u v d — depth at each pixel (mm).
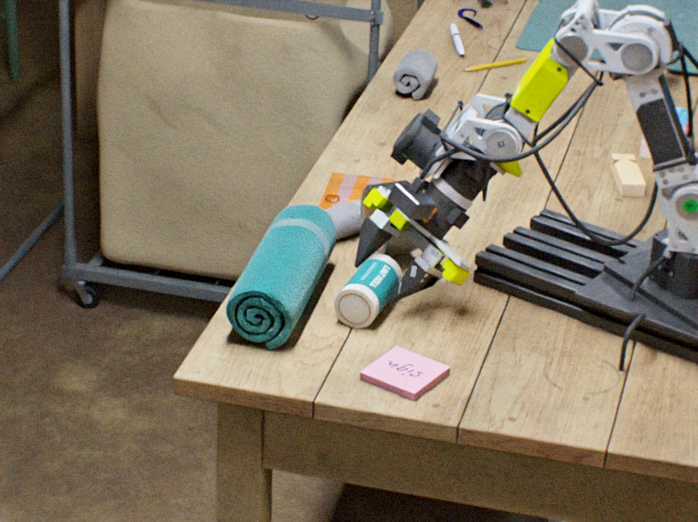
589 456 2141
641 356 2316
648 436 2160
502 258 2440
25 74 5128
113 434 3610
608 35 2210
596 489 2211
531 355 2309
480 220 2623
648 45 2205
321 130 3706
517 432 2158
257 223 3838
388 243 2470
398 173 2744
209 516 3391
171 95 3757
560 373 2275
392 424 2187
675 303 2321
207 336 2319
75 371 3803
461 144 2342
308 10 3592
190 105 3758
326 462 2290
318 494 3465
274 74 3676
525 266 2423
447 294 2435
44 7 5577
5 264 4145
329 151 2801
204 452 3570
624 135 2895
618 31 2216
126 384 3769
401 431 2189
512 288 2432
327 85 3671
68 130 3849
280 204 3805
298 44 3639
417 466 2259
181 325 3981
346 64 3681
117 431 3620
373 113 2928
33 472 3487
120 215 3920
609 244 2331
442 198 2349
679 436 2162
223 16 3661
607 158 2818
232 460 2316
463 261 2337
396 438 2249
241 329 2291
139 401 3716
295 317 2286
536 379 2261
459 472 2248
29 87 5051
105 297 4072
